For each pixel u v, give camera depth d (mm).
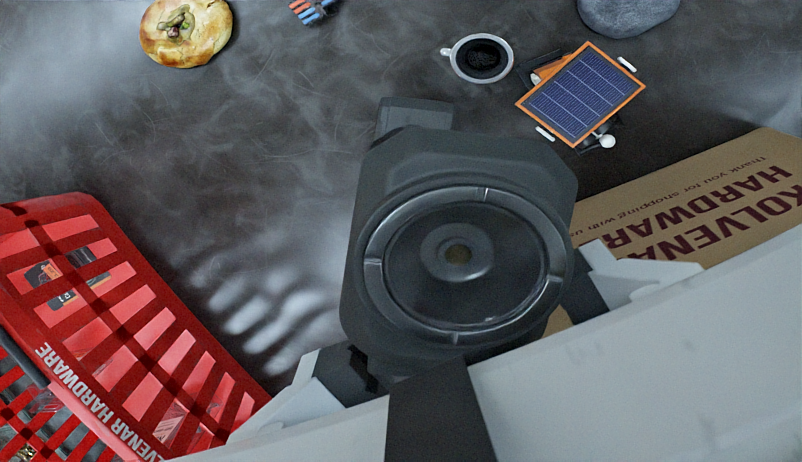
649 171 474
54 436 556
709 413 59
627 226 391
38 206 451
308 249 530
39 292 390
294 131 494
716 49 433
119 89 497
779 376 58
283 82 481
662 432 60
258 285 548
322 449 86
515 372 85
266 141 500
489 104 470
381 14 454
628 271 113
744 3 416
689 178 421
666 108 455
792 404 53
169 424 532
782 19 415
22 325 337
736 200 346
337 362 134
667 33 434
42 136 521
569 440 66
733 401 58
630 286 112
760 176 361
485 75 422
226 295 556
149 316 501
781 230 284
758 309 71
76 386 347
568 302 124
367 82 474
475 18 448
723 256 291
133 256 536
